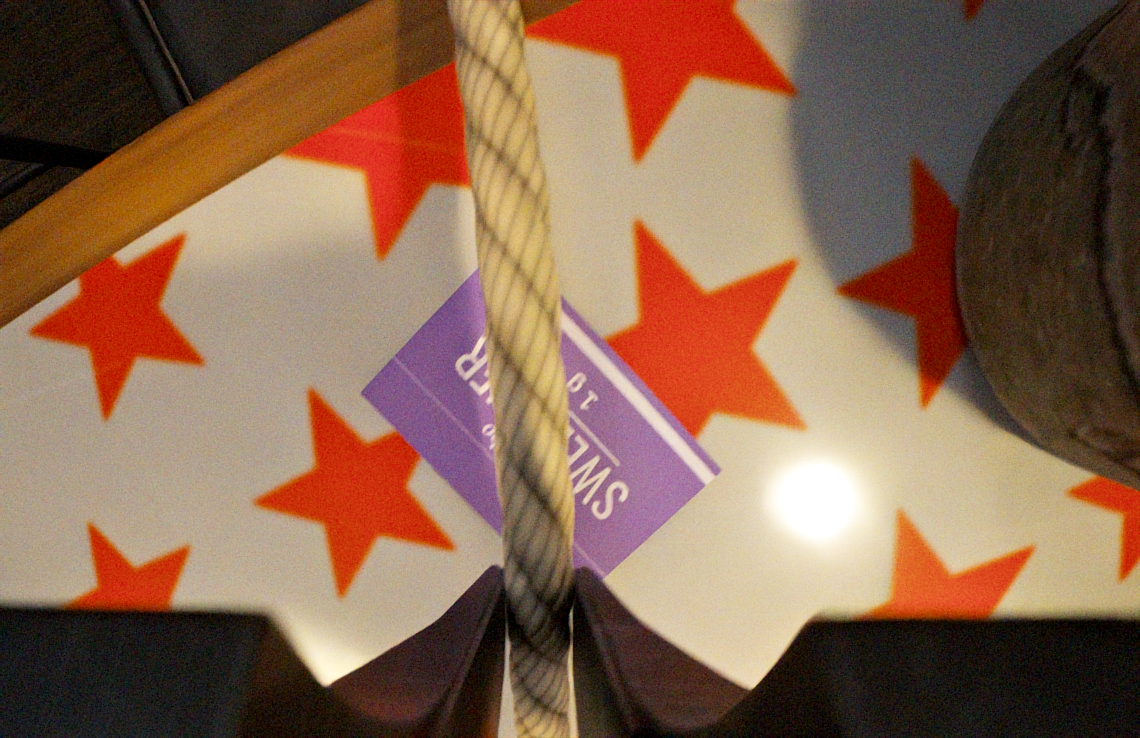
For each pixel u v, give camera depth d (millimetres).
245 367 168
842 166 143
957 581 161
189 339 168
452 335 159
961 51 134
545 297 111
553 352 113
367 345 164
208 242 162
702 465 160
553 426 117
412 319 162
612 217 151
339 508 174
